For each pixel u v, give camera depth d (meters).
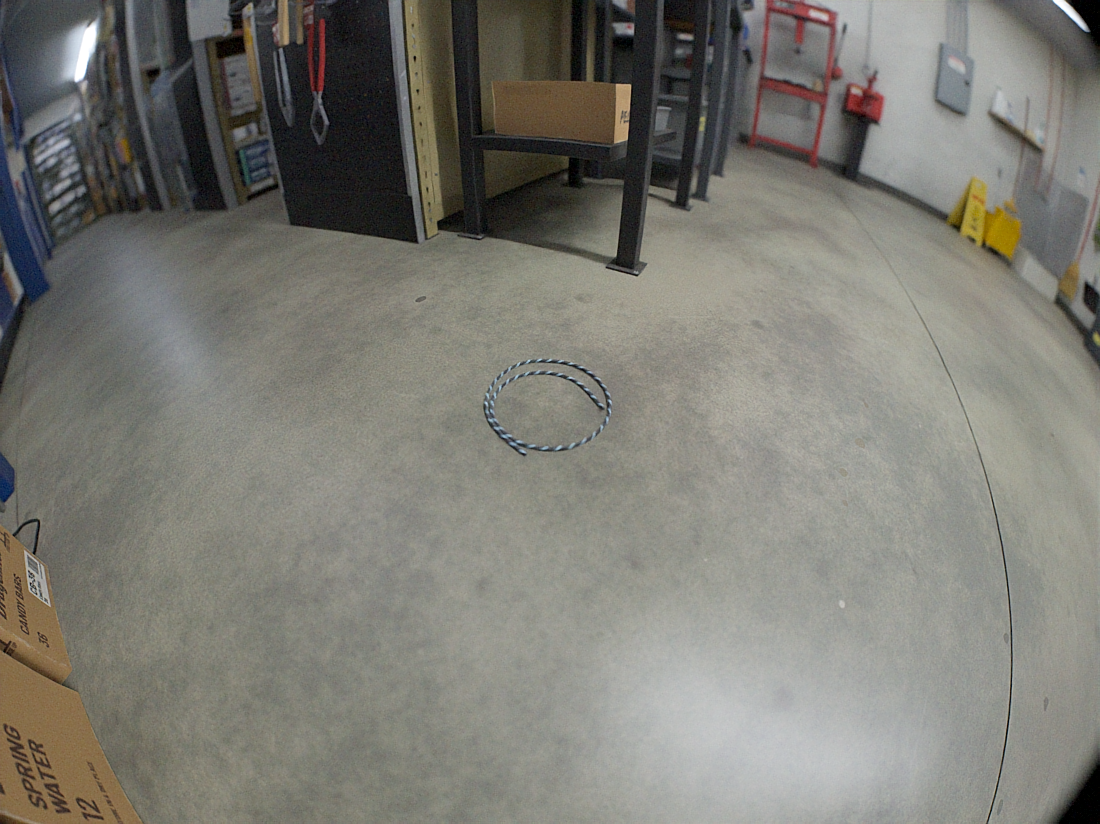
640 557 0.351
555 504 0.396
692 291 0.719
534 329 0.619
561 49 1.026
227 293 0.787
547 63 1.003
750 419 0.475
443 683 0.272
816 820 0.150
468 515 0.388
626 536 0.368
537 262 0.800
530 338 0.602
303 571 0.336
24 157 2.138
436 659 0.286
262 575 0.328
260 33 0.663
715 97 0.982
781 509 0.378
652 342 0.595
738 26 1.075
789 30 2.192
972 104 1.418
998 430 0.432
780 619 0.293
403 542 0.365
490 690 0.269
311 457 0.439
